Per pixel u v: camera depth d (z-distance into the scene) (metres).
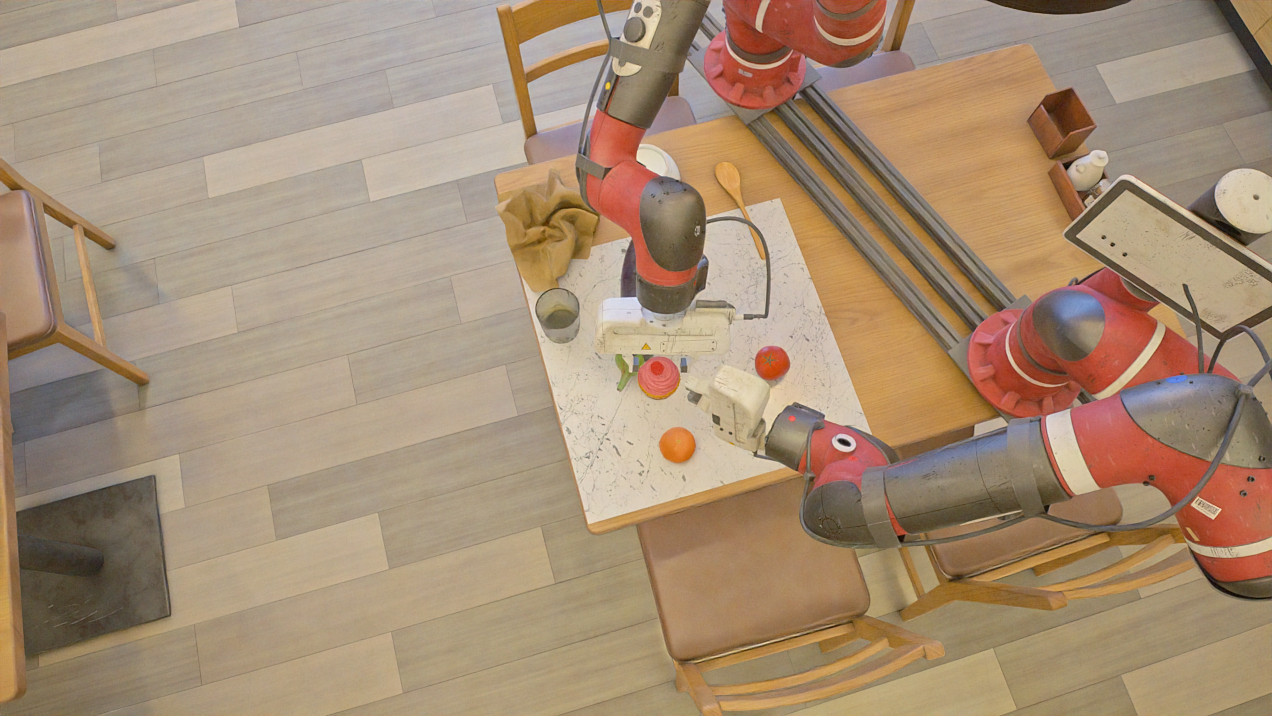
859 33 1.217
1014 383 1.454
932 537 1.735
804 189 1.667
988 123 1.722
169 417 2.281
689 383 1.213
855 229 1.618
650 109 1.101
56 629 2.087
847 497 0.995
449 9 2.711
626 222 1.093
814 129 1.684
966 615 2.101
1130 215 1.047
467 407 2.284
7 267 1.941
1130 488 2.199
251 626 2.105
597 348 1.222
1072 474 0.844
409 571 2.147
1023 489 0.870
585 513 1.475
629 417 1.528
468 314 2.371
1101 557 2.143
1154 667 2.056
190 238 2.455
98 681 2.064
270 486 2.219
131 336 2.358
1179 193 2.478
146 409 2.289
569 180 1.686
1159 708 2.025
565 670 2.068
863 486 0.983
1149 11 2.692
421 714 2.037
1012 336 1.415
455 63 2.643
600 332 1.196
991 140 1.709
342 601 2.124
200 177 2.520
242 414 2.282
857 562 1.723
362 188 2.502
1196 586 2.117
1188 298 1.065
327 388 2.304
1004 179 1.680
